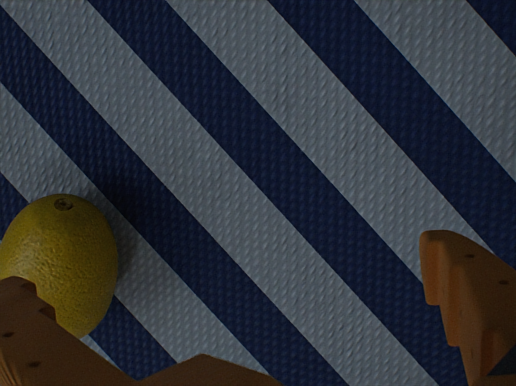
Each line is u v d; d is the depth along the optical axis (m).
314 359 0.310
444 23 0.269
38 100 0.309
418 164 0.282
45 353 0.182
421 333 0.298
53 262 0.292
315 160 0.290
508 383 0.146
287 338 0.310
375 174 0.287
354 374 0.308
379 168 0.286
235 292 0.310
